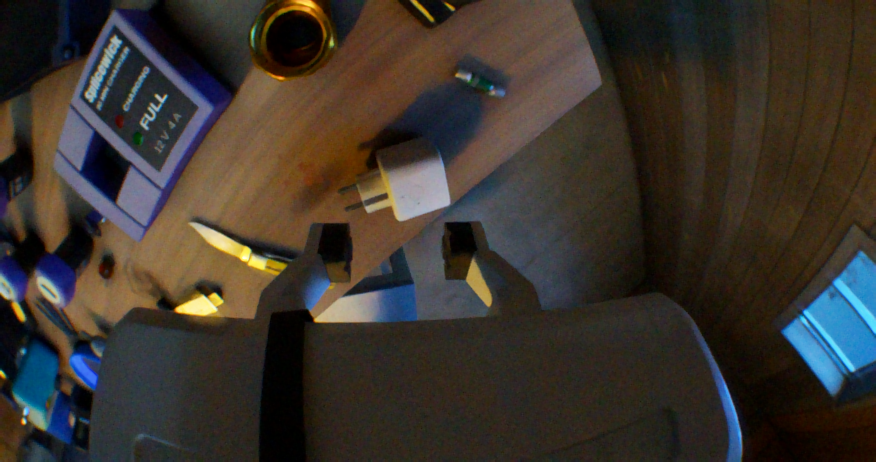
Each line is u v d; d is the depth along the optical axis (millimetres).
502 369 64
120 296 229
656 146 1353
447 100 257
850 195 301
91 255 181
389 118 250
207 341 57
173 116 132
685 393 58
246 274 287
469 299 1881
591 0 968
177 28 135
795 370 786
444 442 52
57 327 186
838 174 333
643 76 1071
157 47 105
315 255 93
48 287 105
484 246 105
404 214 246
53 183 124
